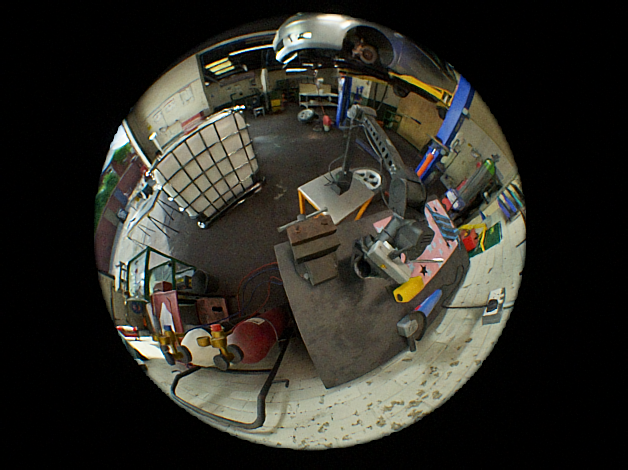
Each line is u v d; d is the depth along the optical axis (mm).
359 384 207
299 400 180
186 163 727
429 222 517
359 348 293
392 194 232
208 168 967
